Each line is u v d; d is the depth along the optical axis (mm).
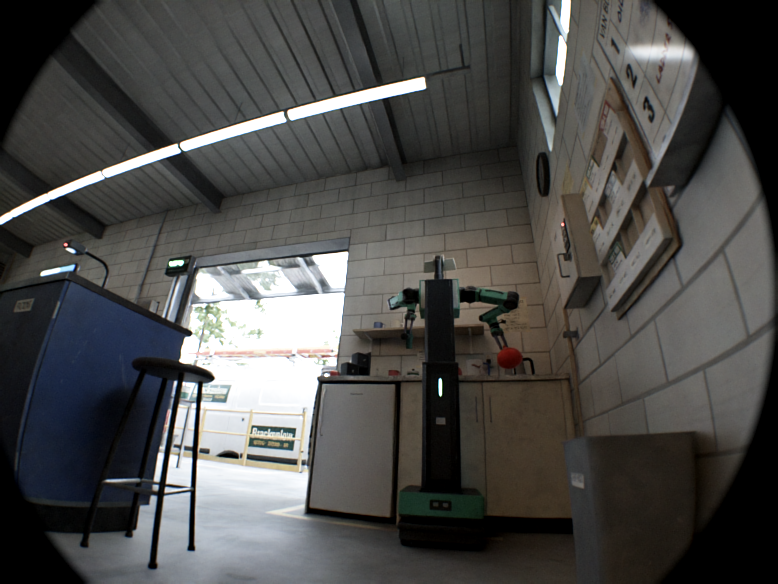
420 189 3730
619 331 1262
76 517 1058
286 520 1931
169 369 1190
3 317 1219
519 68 2821
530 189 3043
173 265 1819
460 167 3693
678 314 835
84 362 1185
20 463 900
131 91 3171
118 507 1234
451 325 1971
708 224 673
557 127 1894
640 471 714
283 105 3338
